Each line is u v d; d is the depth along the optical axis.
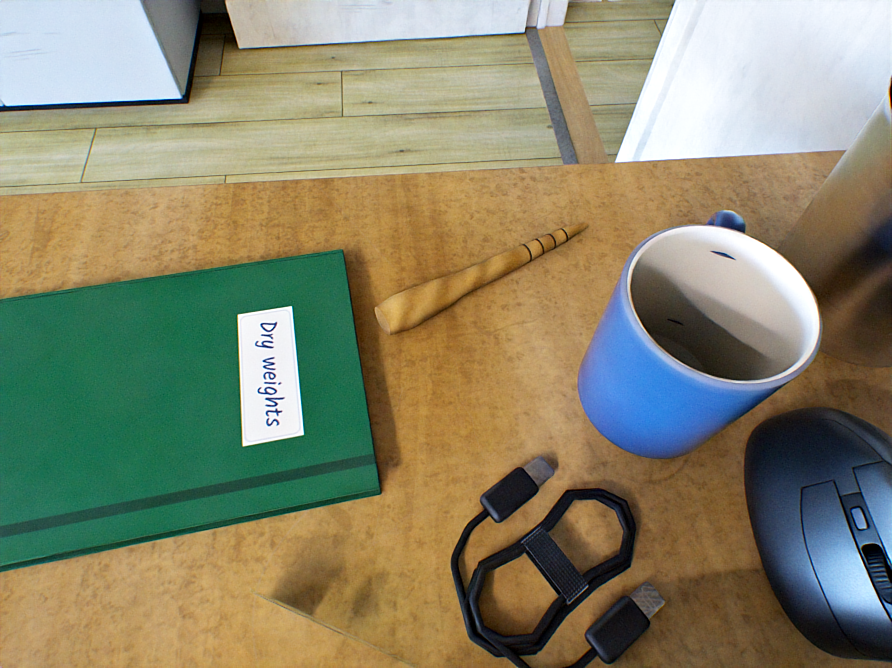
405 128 1.510
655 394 0.242
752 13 0.680
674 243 0.262
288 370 0.305
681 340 0.324
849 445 0.247
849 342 0.317
